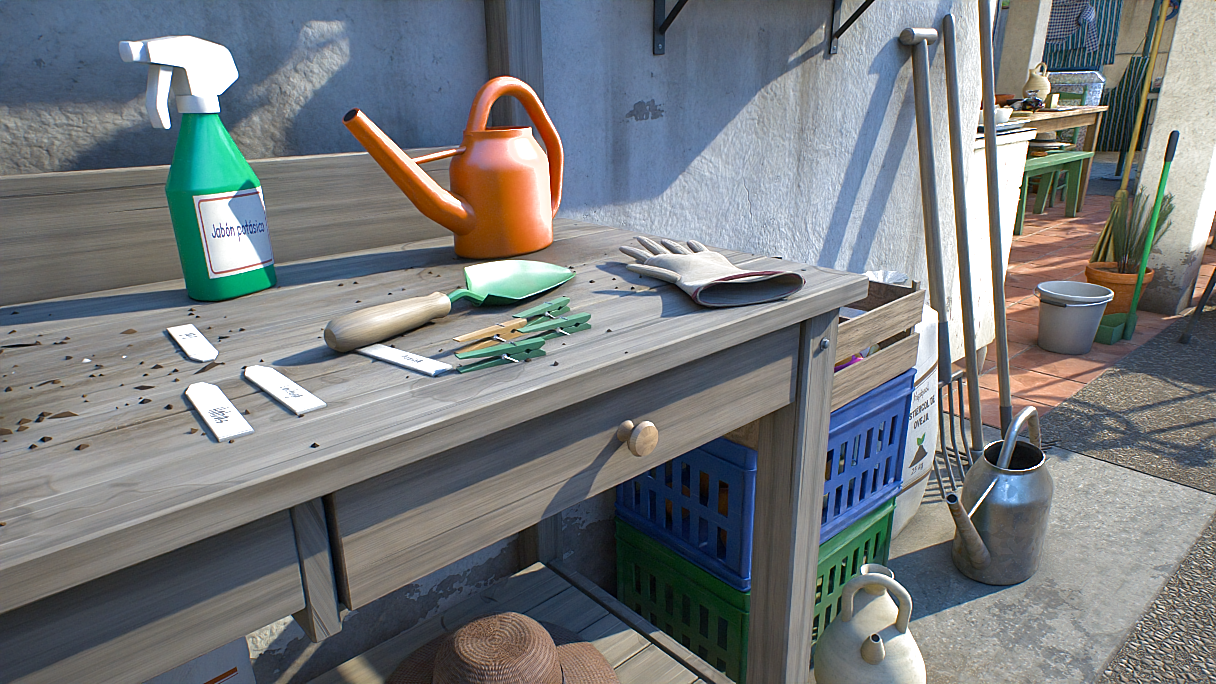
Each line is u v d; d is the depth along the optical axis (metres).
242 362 0.607
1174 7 9.437
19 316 0.734
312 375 0.578
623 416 0.659
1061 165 5.598
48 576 0.374
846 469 1.389
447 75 1.097
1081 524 1.902
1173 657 1.482
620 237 1.050
